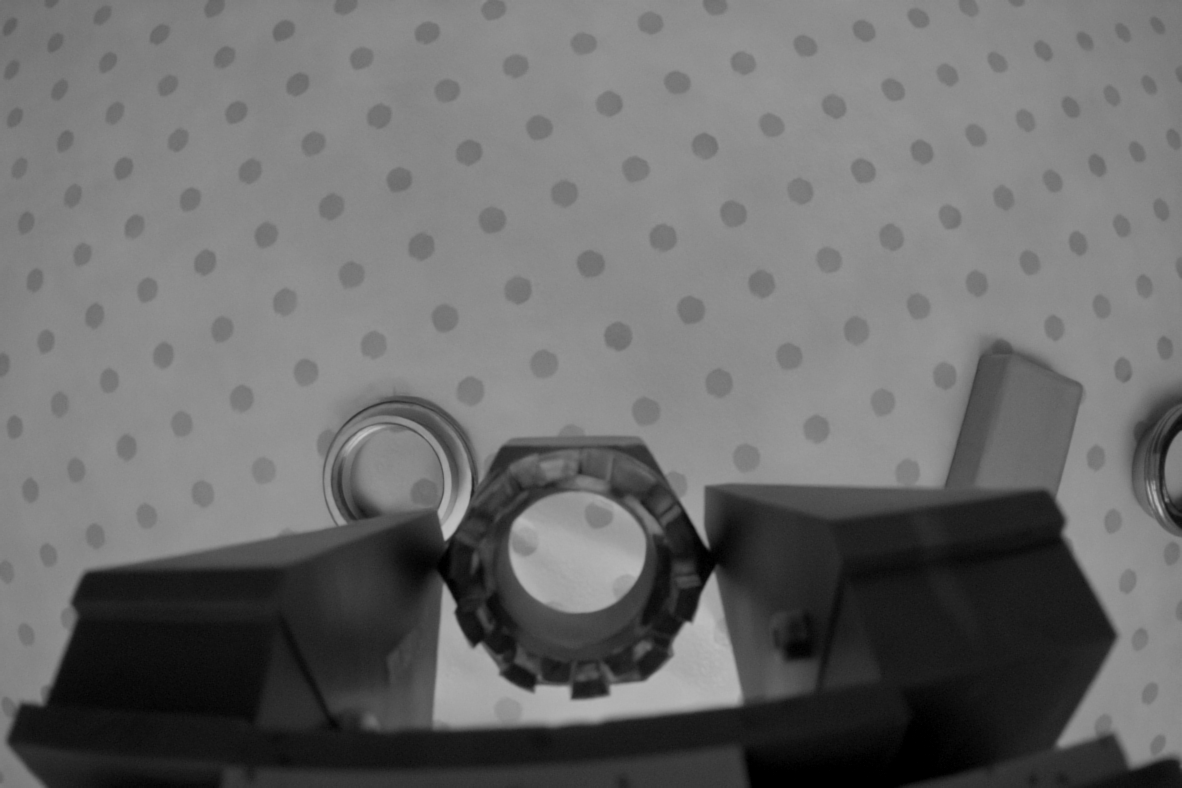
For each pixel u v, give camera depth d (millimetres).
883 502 91
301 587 83
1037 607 71
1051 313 435
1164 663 419
